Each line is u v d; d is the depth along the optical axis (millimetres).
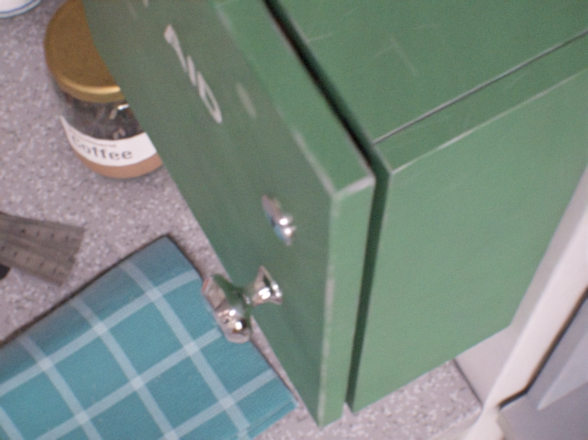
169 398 899
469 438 1003
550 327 778
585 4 465
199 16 493
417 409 903
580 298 749
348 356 631
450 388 908
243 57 461
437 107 451
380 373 694
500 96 452
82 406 894
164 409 897
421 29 461
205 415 895
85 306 906
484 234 567
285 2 465
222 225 698
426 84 454
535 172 528
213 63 512
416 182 463
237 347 912
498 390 876
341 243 481
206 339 908
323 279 521
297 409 904
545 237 629
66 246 944
